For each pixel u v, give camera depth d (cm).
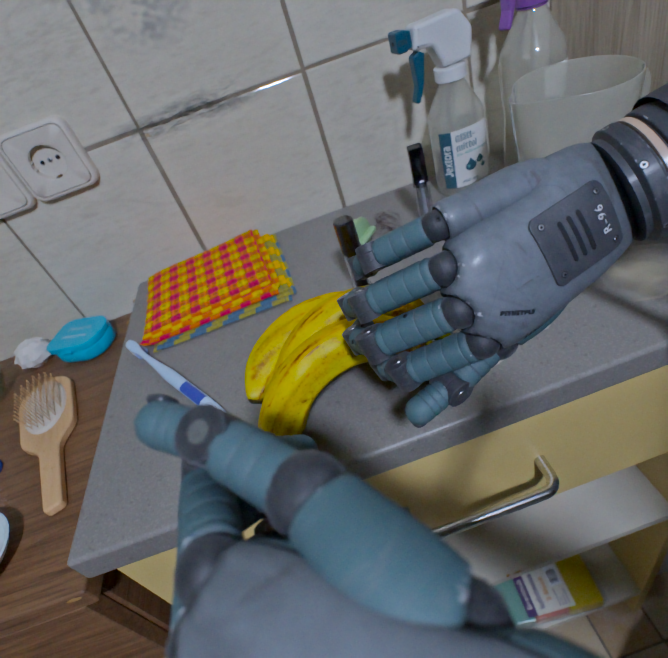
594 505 63.2
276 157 57.1
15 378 59.9
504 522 64.9
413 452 32.3
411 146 46.1
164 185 56.1
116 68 47.8
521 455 38.3
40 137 48.8
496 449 36.8
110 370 55.1
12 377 60.3
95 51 46.6
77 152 50.6
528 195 20.1
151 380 44.7
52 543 38.0
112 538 32.0
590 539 60.2
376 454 31.6
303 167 58.6
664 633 82.6
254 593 8.9
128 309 65.1
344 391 36.6
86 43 46.0
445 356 21.9
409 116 57.7
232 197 58.8
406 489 37.4
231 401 39.3
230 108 52.6
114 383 46.0
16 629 34.9
